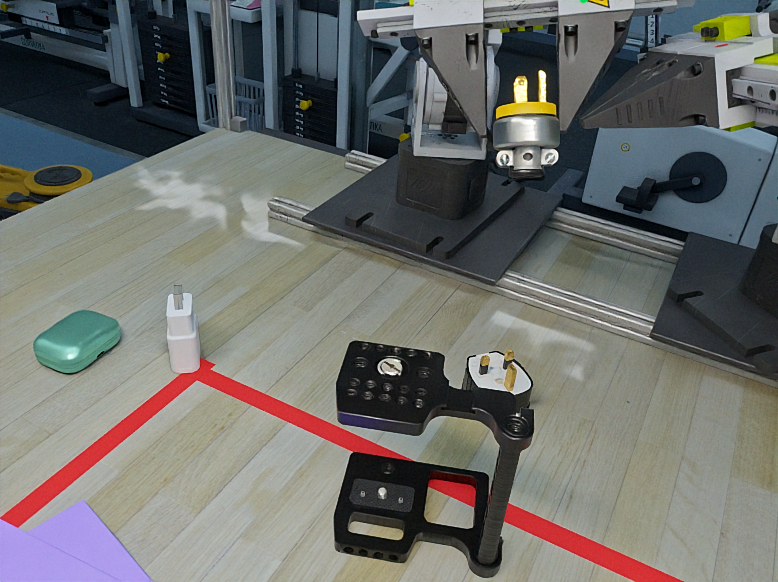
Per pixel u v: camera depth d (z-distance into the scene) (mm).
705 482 508
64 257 706
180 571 421
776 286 625
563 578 434
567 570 439
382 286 699
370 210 757
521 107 398
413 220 744
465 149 721
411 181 753
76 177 1694
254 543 441
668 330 620
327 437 521
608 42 400
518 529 463
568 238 808
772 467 524
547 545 454
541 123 396
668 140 2184
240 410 539
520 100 407
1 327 606
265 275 702
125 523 447
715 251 749
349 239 761
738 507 490
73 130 2934
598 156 2321
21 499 458
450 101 674
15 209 1681
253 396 553
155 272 694
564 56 406
